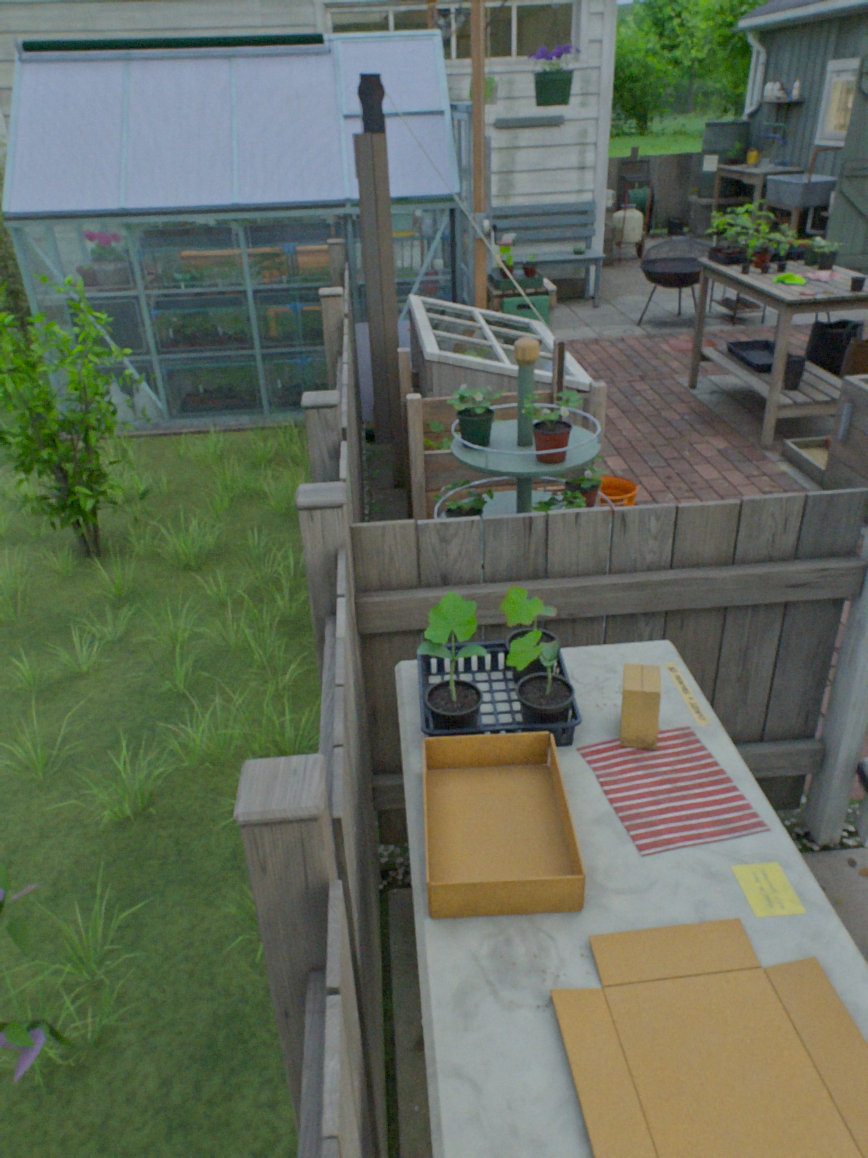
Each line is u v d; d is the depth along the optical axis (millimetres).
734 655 2063
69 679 3098
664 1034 1049
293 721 2834
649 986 1104
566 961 1143
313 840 971
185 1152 1690
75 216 4746
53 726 2864
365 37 5265
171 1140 1710
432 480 2973
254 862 979
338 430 2294
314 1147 895
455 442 2311
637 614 1983
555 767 1398
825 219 9692
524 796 1407
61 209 4774
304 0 7132
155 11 7086
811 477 4344
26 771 2607
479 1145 951
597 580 1898
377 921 1991
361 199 3780
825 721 2168
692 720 1566
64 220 4755
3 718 2914
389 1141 1697
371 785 2099
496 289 4957
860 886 2149
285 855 978
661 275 6986
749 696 2127
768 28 10491
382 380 4165
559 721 1498
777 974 1112
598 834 1334
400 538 1840
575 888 1184
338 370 3487
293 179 4897
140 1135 1721
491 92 6295
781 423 5088
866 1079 990
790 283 4593
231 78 5150
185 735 2794
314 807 948
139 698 2980
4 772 2675
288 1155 1676
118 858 2347
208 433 5410
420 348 3732
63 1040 1556
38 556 3974
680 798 1393
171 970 2038
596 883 1252
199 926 2142
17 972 2054
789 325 4415
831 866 2205
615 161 11540
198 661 3166
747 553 1931
